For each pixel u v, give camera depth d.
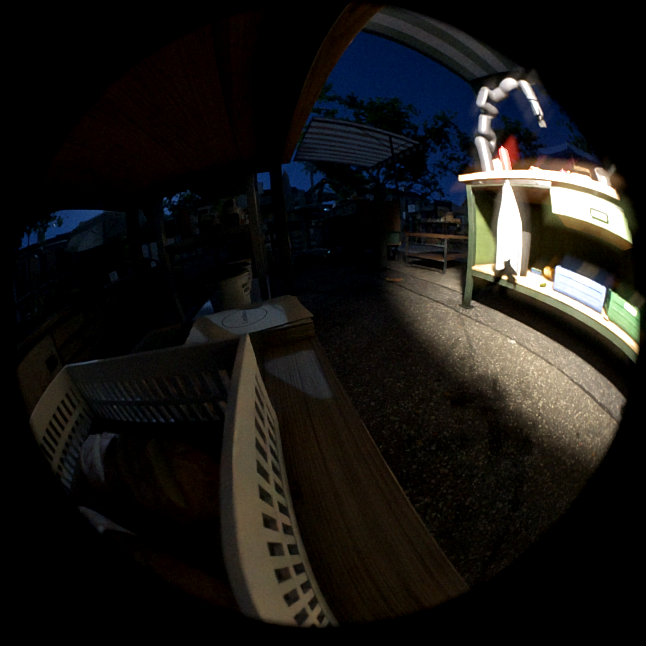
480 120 0.501
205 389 0.186
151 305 0.561
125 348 0.934
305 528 0.105
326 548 0.083
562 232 0.558
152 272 1.443
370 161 3.357
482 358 0.636
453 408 0.467
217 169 0.474
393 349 0.804
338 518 0.115
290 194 4.570
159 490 0.073
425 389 0.567
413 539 0.077
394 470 0.341
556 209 0.325
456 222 4.309
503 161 0.516
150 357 0.154
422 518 0.208
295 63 0.095
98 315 0.678
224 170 0.483
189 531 0.070
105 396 0.146
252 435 0.105
